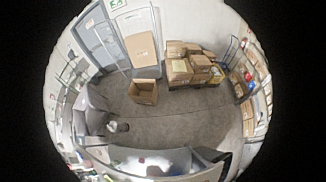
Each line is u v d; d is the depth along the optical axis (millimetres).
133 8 449
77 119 622
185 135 1006
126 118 1247
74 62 892
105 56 1351
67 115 633
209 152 512
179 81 1115
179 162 636
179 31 944
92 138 1079
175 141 987
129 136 1096
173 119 1149
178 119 1137
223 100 1126
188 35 1000
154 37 1082
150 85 1228
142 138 1066
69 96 1002
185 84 1209
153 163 670
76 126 530
